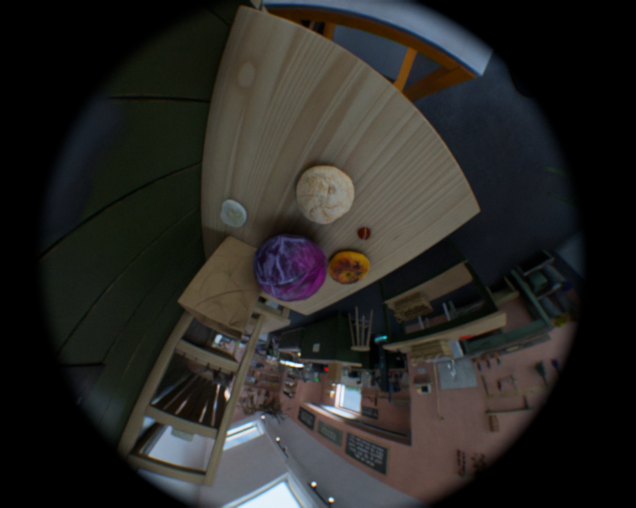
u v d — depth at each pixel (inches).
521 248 31.03
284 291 9.86
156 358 12.33
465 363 51.28
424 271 54.20
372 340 147.90
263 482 47.91
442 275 37.43
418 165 6.82
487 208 28.14
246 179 9.66
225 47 3.23
